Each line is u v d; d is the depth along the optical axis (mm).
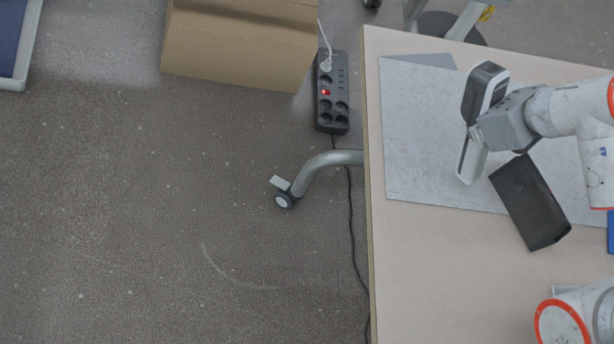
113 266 1998
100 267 1988
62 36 2276
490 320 1381
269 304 2062
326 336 2062
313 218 2216
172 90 2290
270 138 2302
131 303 1966
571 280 1466
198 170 2190
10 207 1999
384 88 1557
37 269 1944
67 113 2165
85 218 2038
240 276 2077
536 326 1261
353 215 2255
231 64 2275
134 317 1952
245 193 2196
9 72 2155
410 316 1343
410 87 1576
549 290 1442
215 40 2183
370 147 1486
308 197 2243
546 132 1232
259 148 2276
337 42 2540
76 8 2334
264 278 2092
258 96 2360
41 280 1934
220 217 2141
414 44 1637
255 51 2224
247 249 2118
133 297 1975
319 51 2451
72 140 2131
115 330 1925
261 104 2350
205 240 2098
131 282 1991
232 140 2265
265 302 2061
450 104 1583
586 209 1549
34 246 1968
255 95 2359
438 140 1532
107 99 2219
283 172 2260
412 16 2231
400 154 1492
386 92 1553
